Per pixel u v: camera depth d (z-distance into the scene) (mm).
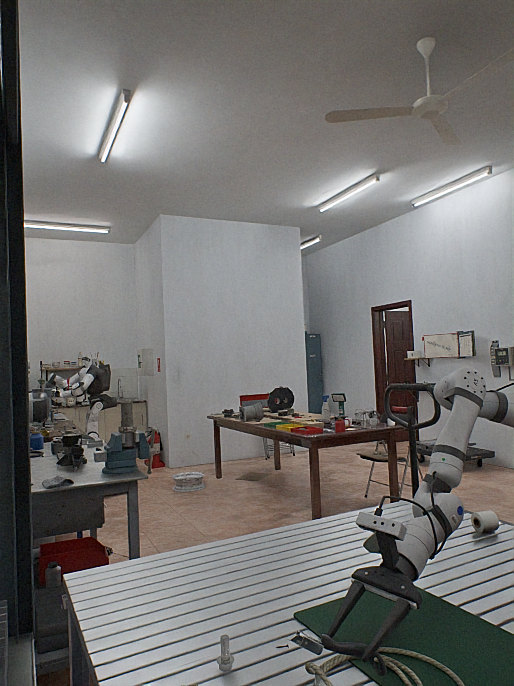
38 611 2114
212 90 3837
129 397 8195
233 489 5399
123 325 8220
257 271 7412
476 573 1255
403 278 7362
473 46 3435
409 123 4514
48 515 2807
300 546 1496
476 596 1135
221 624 1061
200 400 6925
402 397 8066
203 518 4401
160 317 6929
